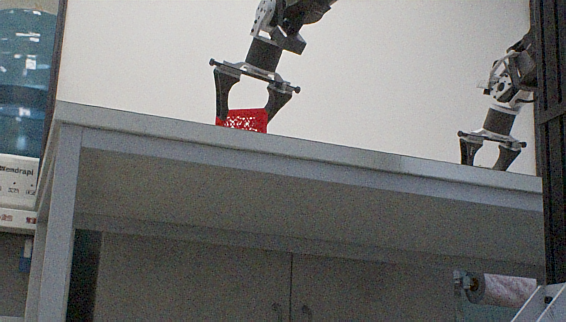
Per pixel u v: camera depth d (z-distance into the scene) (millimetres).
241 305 1920
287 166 1205
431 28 2181
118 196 1533
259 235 1828
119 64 1850
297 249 1852
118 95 1832
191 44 1924
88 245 2173
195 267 1903
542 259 1980
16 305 1838
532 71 1420
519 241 1768
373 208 1523
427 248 1911
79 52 1823
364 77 2071
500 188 1329
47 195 1416
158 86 1871
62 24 1804
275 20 1255
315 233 1798
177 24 1923
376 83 2080
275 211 1593
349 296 2023
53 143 1204
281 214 1618
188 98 1890
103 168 1333
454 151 2116
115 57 1850
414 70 2130
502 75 1519
